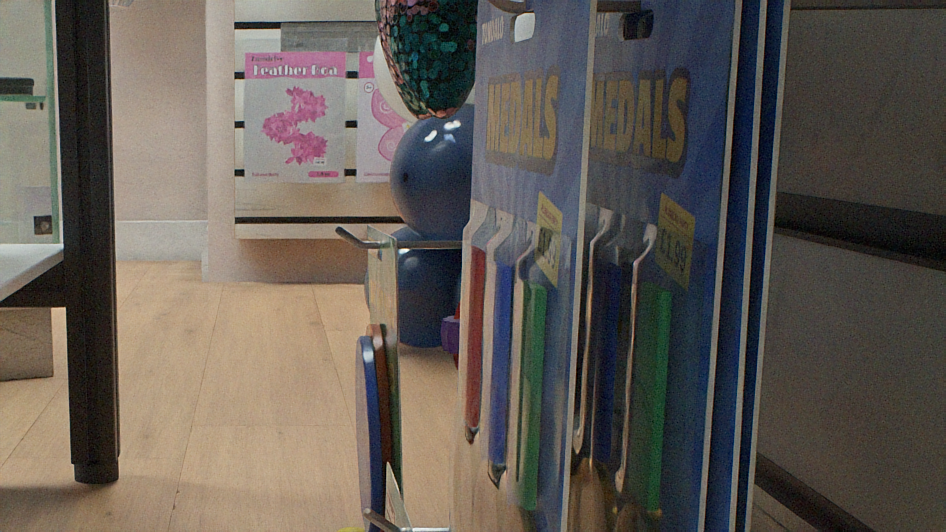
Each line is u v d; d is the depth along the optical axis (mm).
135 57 3355
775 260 512
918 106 401
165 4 3321
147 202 3445
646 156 314
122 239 3456
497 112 356
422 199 1881
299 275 3004
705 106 271
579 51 264
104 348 1319
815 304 475
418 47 788
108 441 1343
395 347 730
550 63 290
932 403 392
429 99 794
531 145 311
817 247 474
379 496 762
